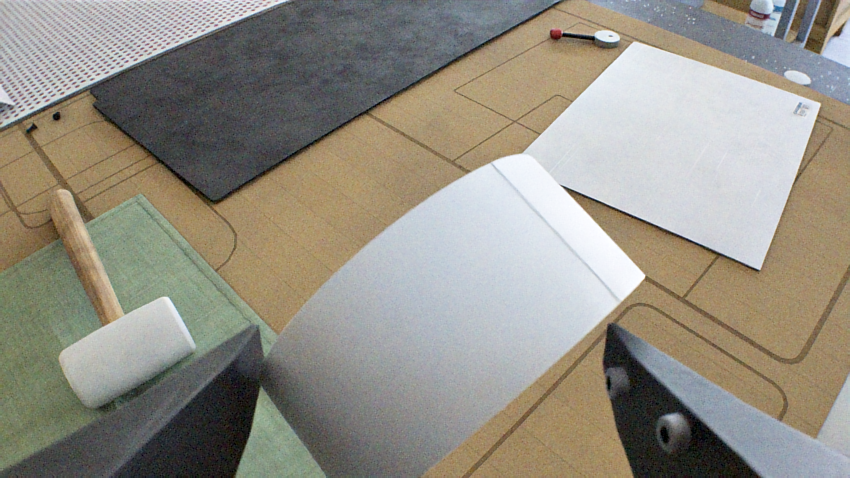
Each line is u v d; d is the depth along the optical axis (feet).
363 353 0.331
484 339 0.320
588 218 0.406
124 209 2.236
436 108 2.683
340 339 0.336
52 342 1.791
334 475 0.371
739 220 2.135
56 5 3.724
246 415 0.373
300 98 2.730
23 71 3.067
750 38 3.296
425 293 0.328
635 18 3.450
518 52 3.048
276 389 0.379
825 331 1.786
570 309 0.332
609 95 2.733
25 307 1.892
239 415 0.363
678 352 1.751
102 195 2.305
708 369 1.706
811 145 2.481
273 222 2.174
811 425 1.563
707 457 0.276
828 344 1.751
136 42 3.232
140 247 2.089
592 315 0.334
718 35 3.311
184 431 0.298
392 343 0.326
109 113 2.699
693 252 2.039
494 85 2.817
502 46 3.095
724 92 2.761
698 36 3.296
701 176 2.314
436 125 2.588
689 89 2.776
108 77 2.968
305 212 2.209
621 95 2.733
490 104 2.701
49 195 2.186
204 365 0.342
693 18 3.467
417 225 0.340
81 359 1.529
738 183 2.283
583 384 1.684
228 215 2.205
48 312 1.879
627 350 0.362
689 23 3.415
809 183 2.298
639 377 0.345
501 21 3.265
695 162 2.377
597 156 2.407
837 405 1.651
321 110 2.654
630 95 2.734
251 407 0.383
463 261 0.334
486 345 0.319
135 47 3.184
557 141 2.481
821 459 0.243
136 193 2.308
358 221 2.170
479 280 0.331
